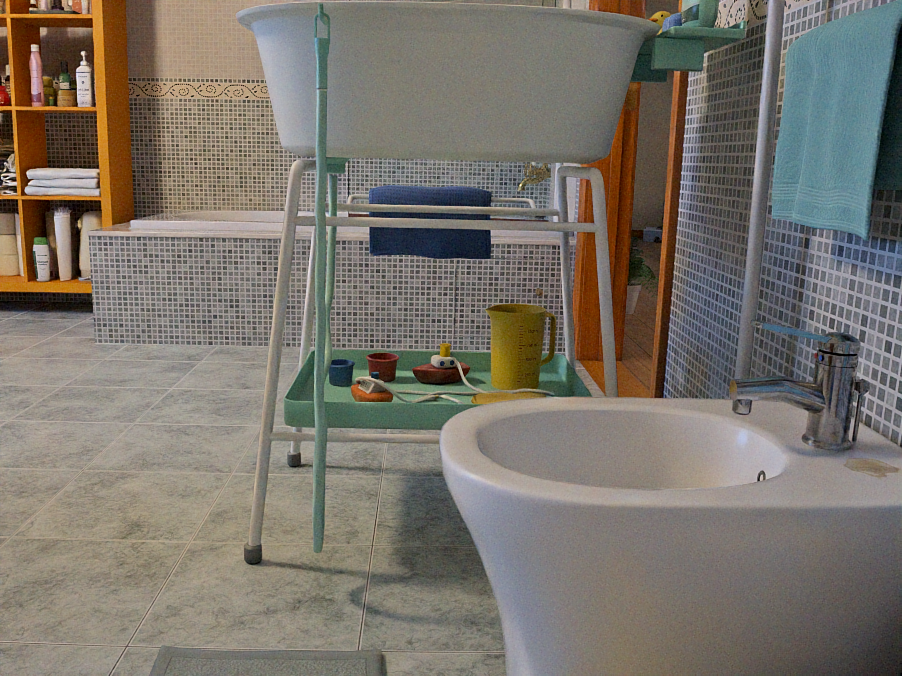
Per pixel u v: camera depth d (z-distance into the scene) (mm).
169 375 2641
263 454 1409
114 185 3474
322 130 1263
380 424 1437
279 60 1360
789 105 1076
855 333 1065
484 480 805
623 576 781
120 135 3525
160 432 2101
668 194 1853
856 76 917
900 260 963
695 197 1722
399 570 1431
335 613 1289
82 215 3557
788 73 1083
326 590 1357
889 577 793
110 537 1517
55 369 2673
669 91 7759
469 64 1307
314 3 1274
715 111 1606
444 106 1329
